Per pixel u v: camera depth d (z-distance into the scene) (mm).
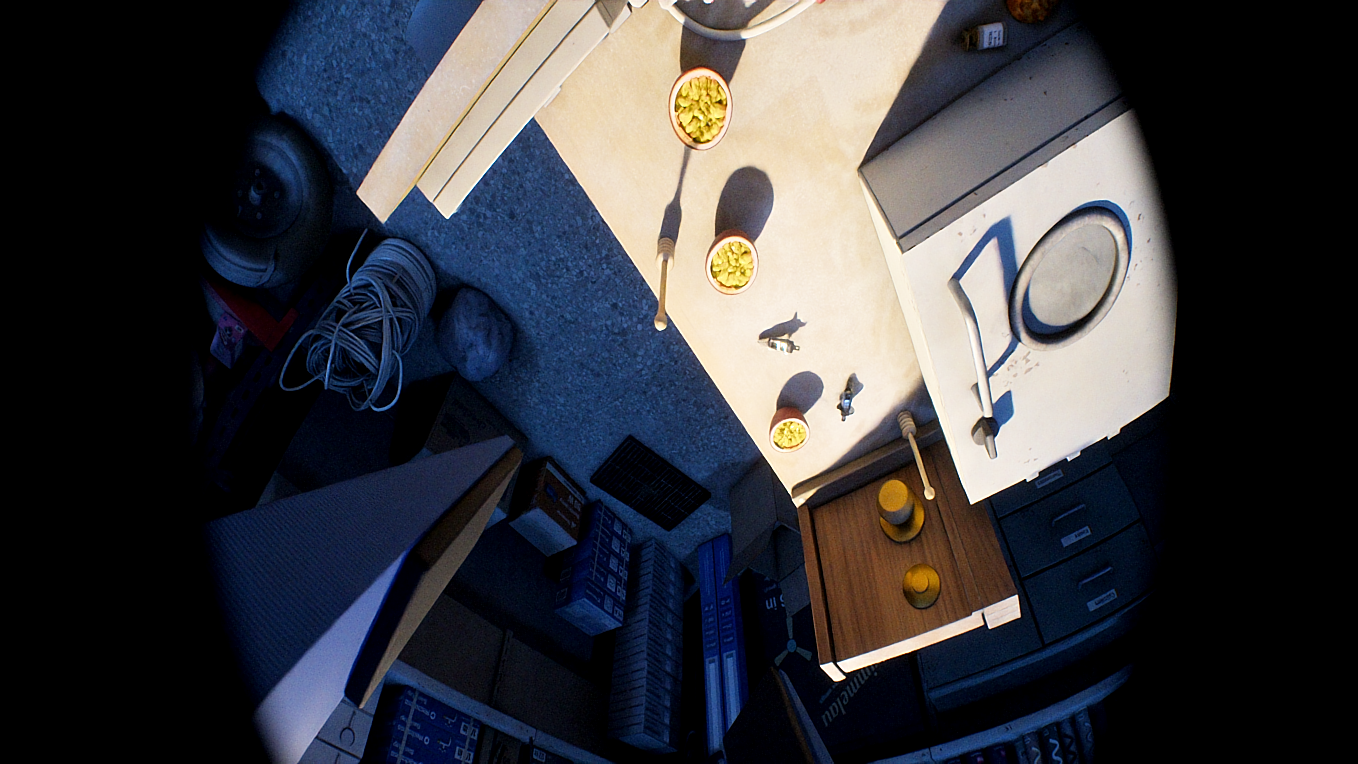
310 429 1344
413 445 1494
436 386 1657
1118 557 1264
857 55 371
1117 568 1252
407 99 1082
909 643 536
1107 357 383
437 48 224
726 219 462
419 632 1452
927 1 342
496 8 171
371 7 950
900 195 369
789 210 455
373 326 1145
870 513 645
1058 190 298
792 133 412
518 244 1324
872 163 417
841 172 431
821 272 494
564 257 1347
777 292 510
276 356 1028
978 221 317
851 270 492
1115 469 1389
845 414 594
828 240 472
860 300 513
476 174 243
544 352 1556
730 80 387
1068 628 1279
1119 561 1256
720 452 1833
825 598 627
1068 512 1410
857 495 672
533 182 1217
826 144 416
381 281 1144
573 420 1744
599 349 1543
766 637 2109
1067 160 284
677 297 516
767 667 2049
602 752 1942
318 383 1661
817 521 692
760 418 625
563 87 392
